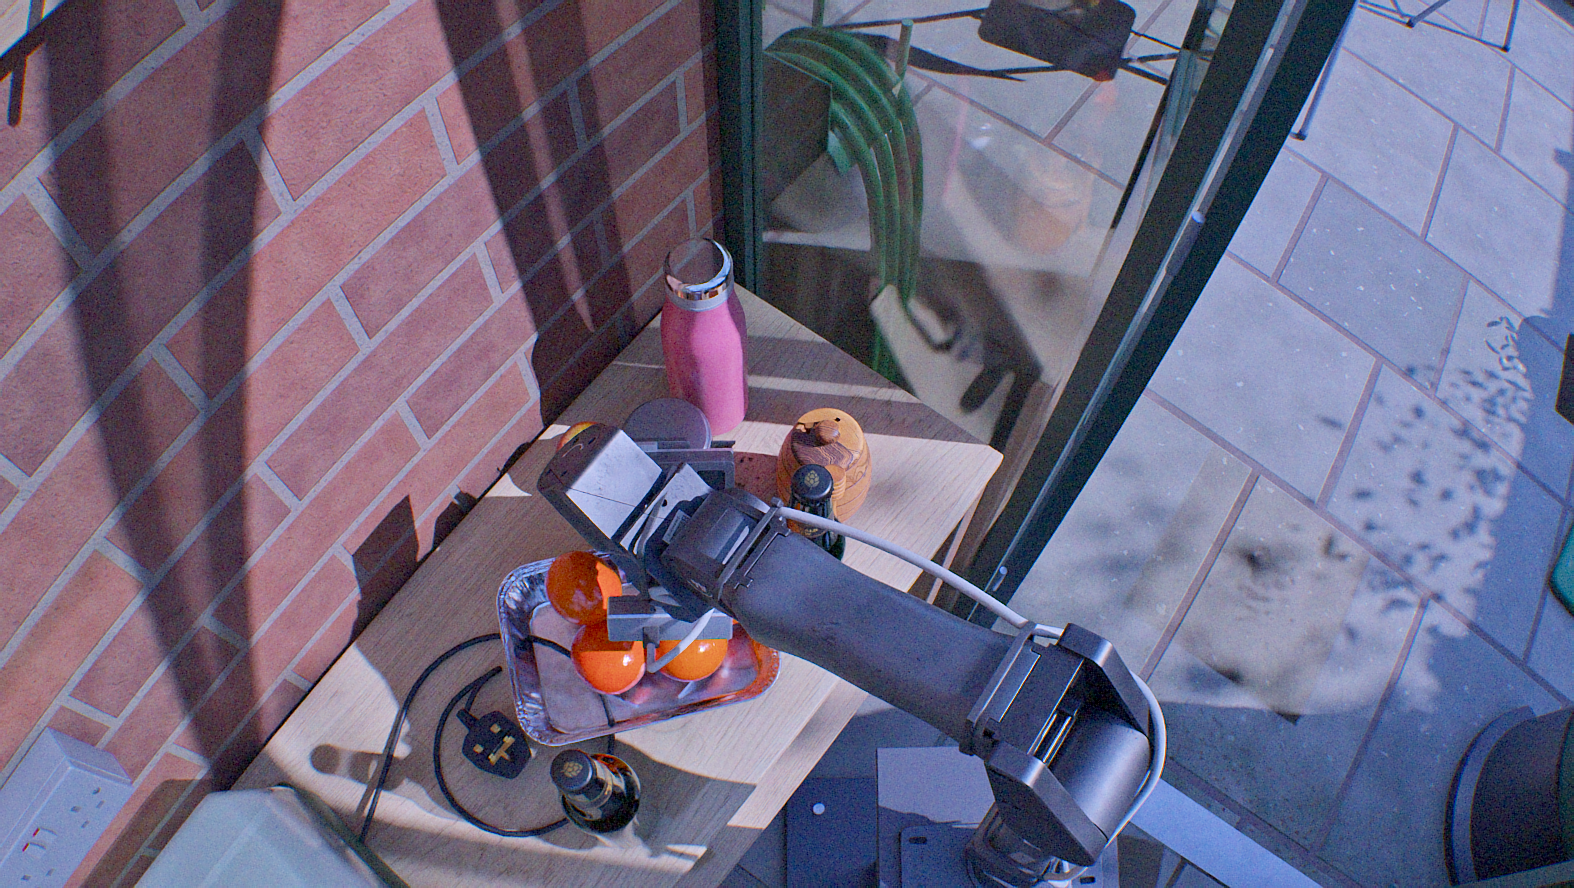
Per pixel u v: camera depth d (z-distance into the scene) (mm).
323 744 797
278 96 469
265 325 561
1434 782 1529
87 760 556
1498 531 1761
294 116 488
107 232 416
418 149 592
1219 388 1893
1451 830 1460
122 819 656
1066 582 1708
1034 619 1678
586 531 645
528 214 736
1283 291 2013
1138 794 527
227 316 528
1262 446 1837
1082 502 1777
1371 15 2532
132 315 460
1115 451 1825
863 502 914
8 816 501
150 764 662
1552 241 2152
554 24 627
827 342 990
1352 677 1626
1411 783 1531
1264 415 1868
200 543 607
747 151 910
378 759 795
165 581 591
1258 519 1767
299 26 452
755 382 968
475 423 841
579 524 642
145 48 376
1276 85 577
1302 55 548
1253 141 626
